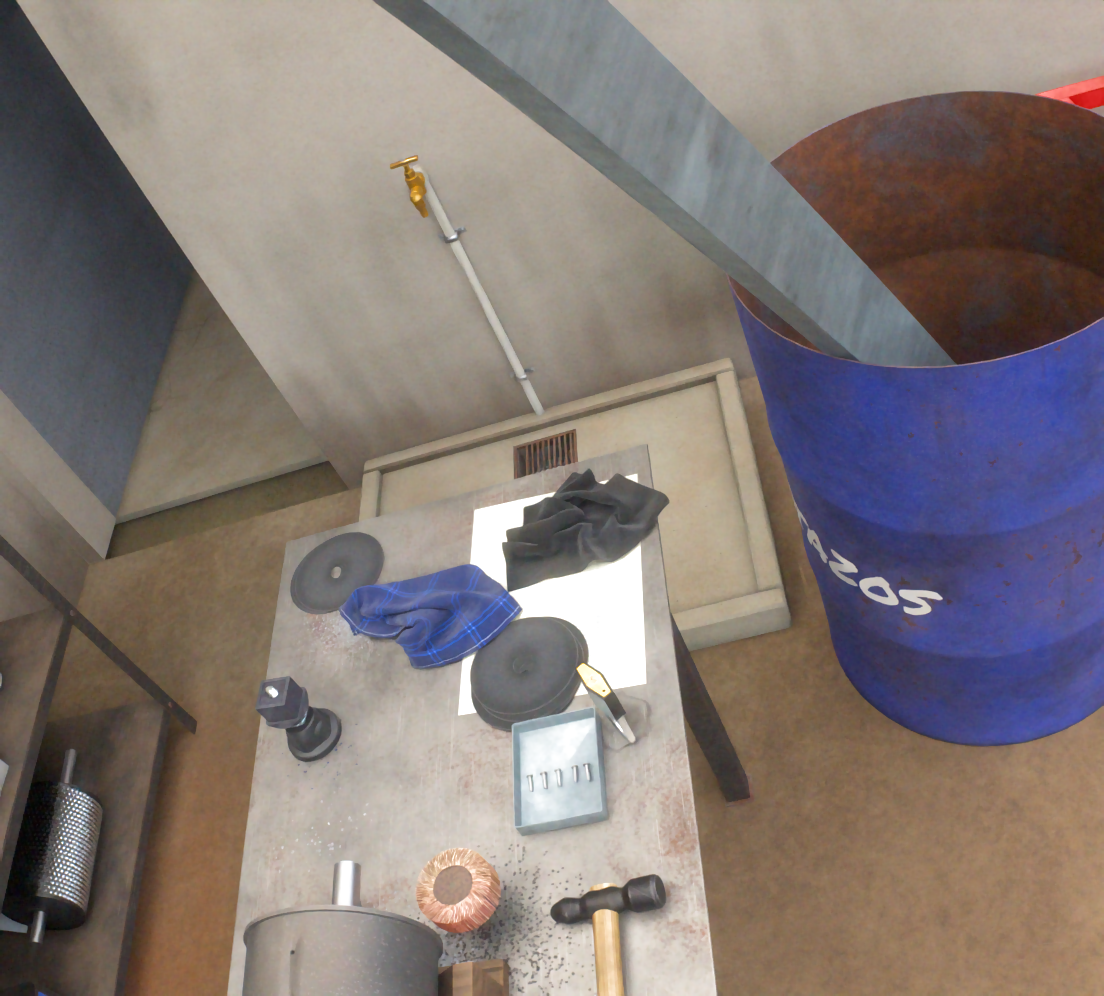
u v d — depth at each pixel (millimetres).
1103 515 1411
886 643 1707
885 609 1629
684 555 2222
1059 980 1526
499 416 2634
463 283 2353
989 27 1947
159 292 3597
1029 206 1622
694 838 1036
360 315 2402
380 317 2409
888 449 1339
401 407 2602
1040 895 1620
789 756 1930
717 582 2152
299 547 1489
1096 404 1257
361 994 846
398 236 2259
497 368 2527
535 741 1165
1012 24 1941
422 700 1253
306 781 1232
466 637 1260
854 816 1816
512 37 740
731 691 2056
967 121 1561
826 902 1737
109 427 3138
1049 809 1702
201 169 2119
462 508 1431
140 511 3043
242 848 2189
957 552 1442
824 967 1669
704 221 964
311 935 875
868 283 1248
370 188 2174
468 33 709
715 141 955
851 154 1619
